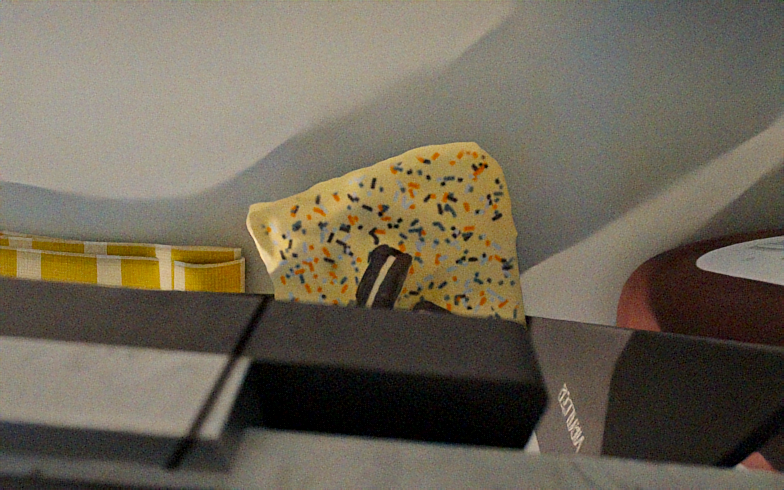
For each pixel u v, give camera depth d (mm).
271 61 151
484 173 113
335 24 148
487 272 118
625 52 145
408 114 152
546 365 107
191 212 161
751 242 126
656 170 151
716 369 52
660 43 145
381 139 154
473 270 117
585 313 161
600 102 148
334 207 118
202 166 158
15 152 160
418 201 116
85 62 154
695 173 151
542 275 159
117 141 158
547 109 150
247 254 163
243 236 162
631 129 149
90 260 160
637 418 67
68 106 156
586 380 85
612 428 74
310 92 152
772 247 115
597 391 80
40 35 153
